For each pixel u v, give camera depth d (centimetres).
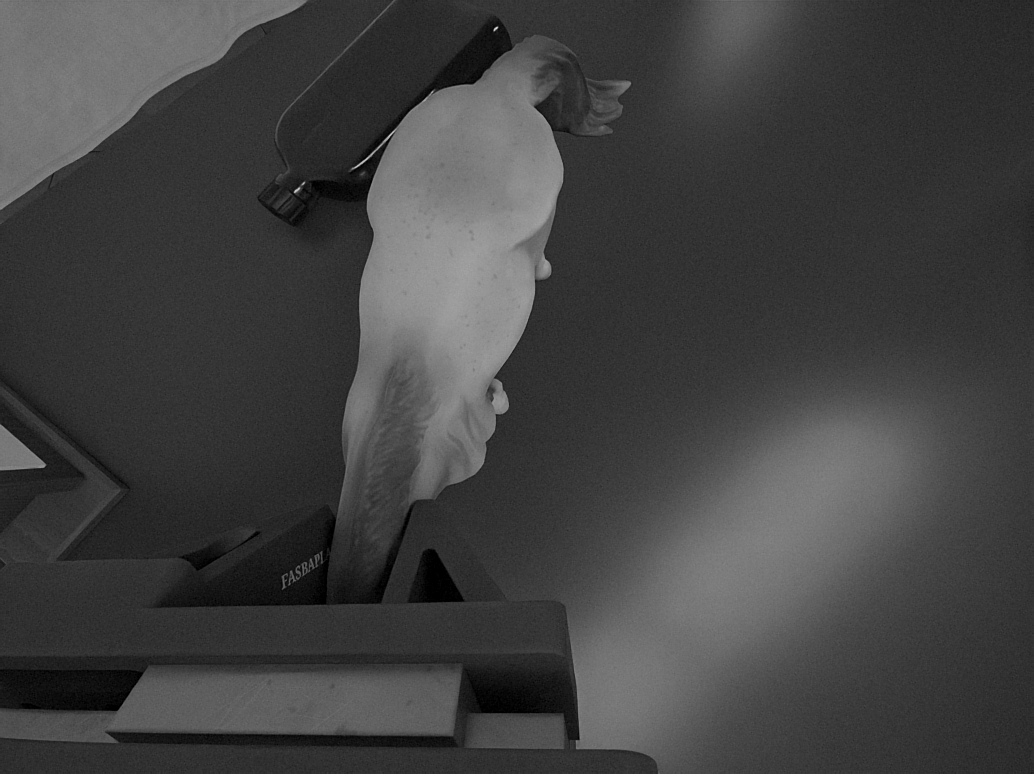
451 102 13.2
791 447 30.8
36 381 36.2
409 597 9.4
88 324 37.0
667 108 37.9
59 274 38.4
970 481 29.5
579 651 28.8
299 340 35.3
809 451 30.7
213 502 32.8
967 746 26.1
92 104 39.3
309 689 5.8
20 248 39.4
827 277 33.5
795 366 32.1
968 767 25.9
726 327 33.1
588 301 34.3
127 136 41.5
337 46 42.2
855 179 35.2
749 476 30.6
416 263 12.9
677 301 33.8
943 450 30.0
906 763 26.1
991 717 26.4
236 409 34.3
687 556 29.7
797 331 32.7
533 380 33.2
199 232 38.4
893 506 29.5
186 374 35.3
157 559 7.6
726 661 28.1
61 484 31.4
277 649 6.1
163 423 34.5
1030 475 29.3
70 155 40.7
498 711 6.6
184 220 38.8
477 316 13.6
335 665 6.1
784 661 27.8
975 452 29.9
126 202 39.7
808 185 35.3
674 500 30.5
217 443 33.8
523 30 41.0
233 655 6.1
